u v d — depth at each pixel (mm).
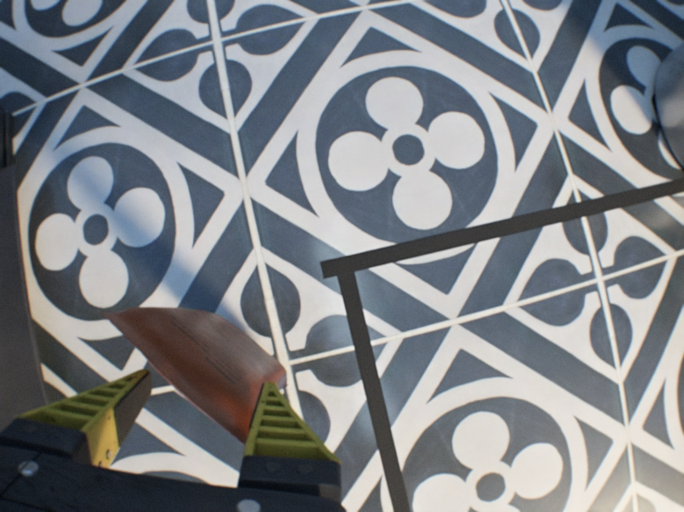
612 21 406
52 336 369
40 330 370
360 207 383
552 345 372
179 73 395
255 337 371
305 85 394
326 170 386
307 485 126
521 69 397
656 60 402
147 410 364
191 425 363
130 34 399
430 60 397
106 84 394
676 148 376
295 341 371
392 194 384
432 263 378
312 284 376
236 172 385
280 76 394
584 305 376
